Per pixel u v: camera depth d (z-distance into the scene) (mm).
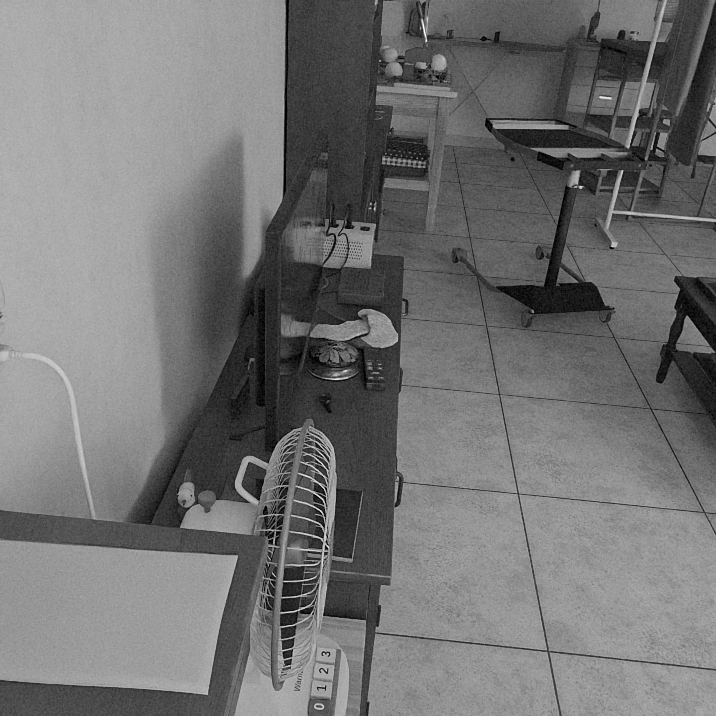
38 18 798
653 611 1837
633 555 2007
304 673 1061
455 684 1614
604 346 3097
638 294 3617
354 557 1174
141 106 1135
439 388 2706
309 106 2487
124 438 1199
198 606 586
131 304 1172
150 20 1141
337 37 2372
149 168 1198
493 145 6144
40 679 521
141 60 1118
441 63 4422
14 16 750
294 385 1501
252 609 604
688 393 2799
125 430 1200
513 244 4131
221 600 593
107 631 560
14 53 756
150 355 1294
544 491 2222
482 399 2659
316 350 1667
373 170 3208
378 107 3647
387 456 1414
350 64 2410
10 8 741
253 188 2097
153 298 1281
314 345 1701
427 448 2373
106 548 637
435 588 1853
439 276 3647
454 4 5641
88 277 993
